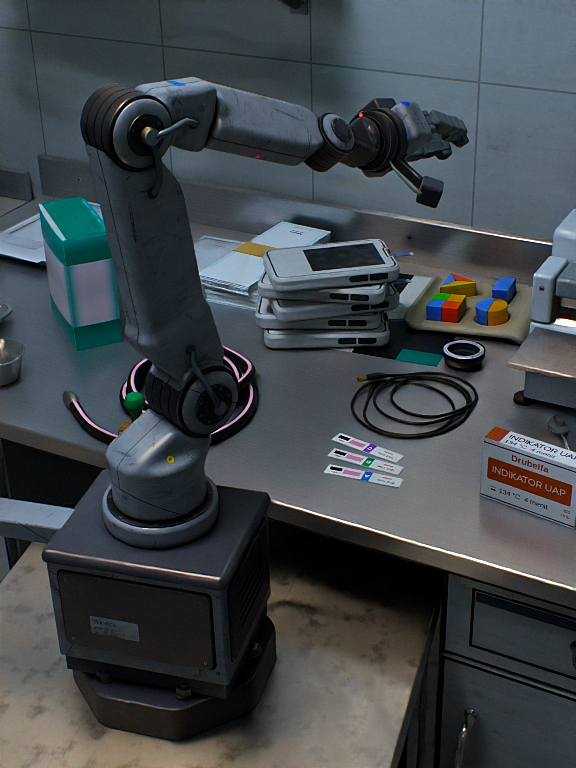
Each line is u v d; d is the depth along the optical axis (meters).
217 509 1.306
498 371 1.779
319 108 2.103
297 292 1.807
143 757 1.305
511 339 1.839
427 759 1.710
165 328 1.197
